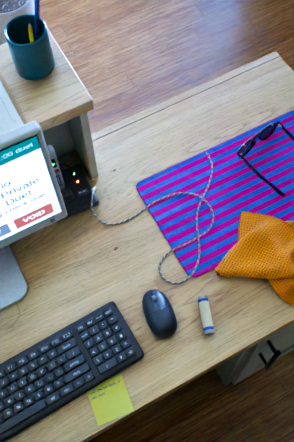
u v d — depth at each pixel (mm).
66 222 1285
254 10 2641
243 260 1208
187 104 1436
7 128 1060
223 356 1137
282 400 1825
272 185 1285
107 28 2605
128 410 1091
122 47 2549
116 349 1126
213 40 2558
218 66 2486
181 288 1206
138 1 2683
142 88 2437
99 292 1206
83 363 1120
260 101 1436
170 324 1131
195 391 1843
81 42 2568
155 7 2663
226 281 1212
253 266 1199
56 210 1115
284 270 1175
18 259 1245
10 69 1133
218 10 2646
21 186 990
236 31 2581
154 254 1244
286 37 2559
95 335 1144
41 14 2655
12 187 978
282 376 1861
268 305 1185
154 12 2647
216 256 1235
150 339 1156
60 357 1119
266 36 2564
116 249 1252
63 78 1119
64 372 1109
